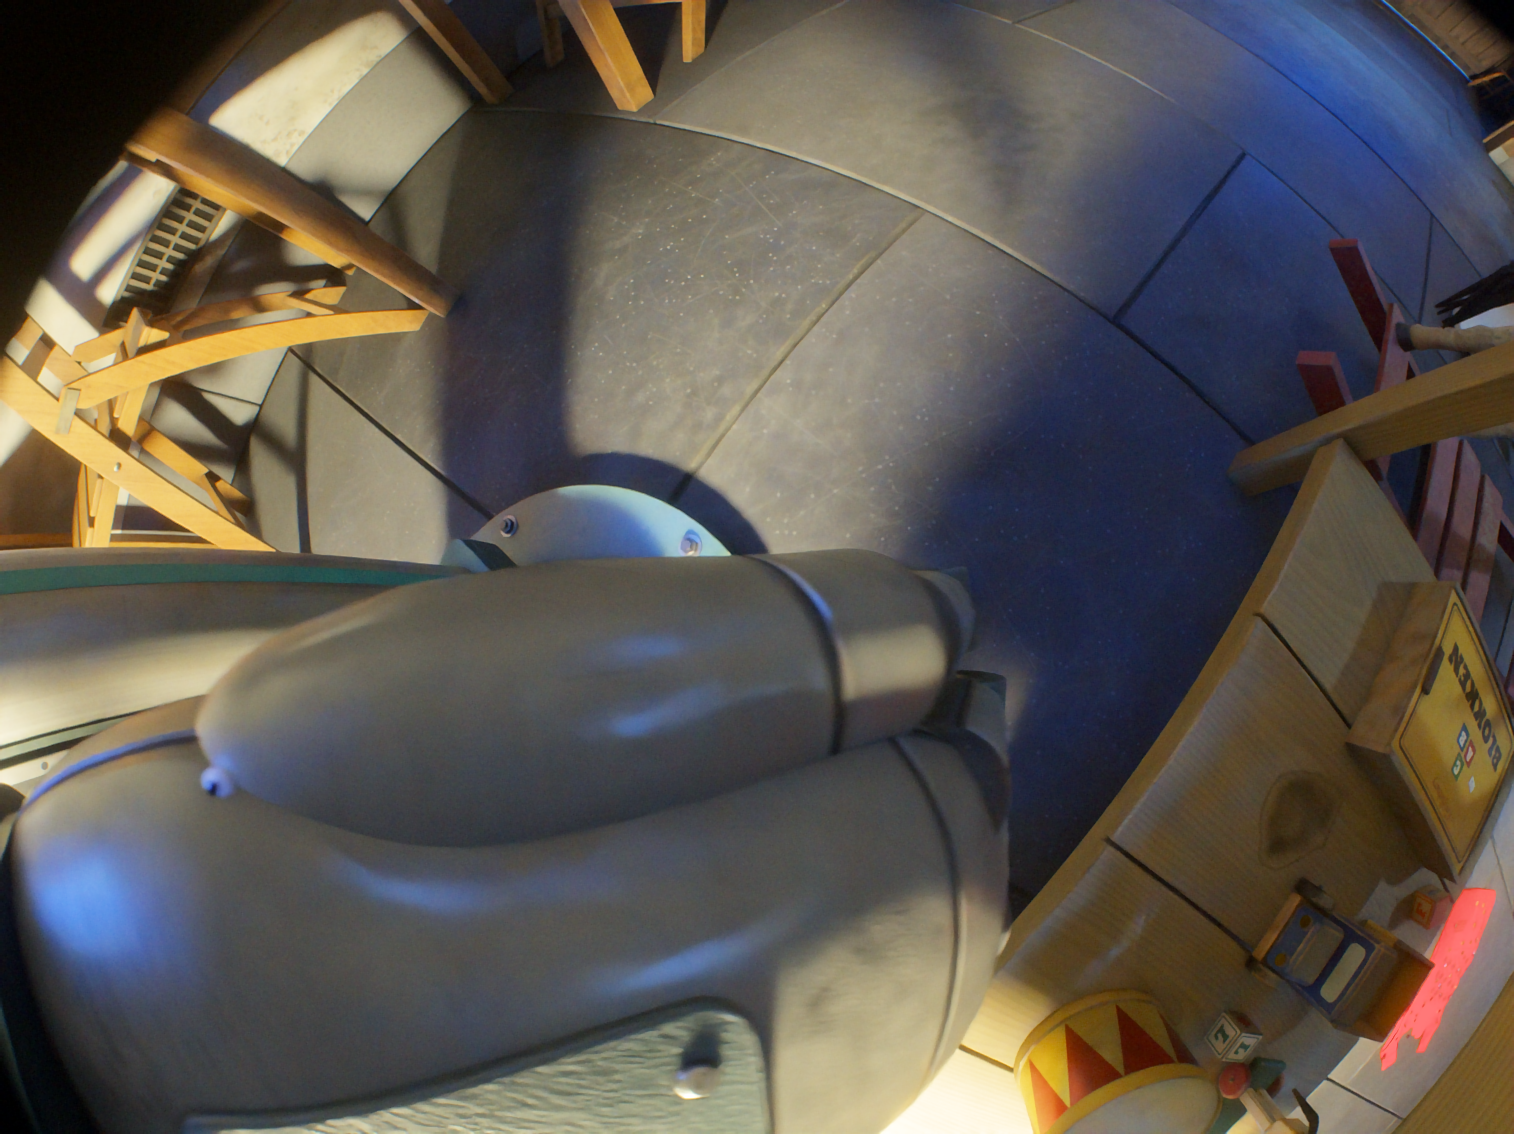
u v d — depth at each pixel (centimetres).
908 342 52.6
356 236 26.9
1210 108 40.3
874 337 52.6
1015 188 47.9
